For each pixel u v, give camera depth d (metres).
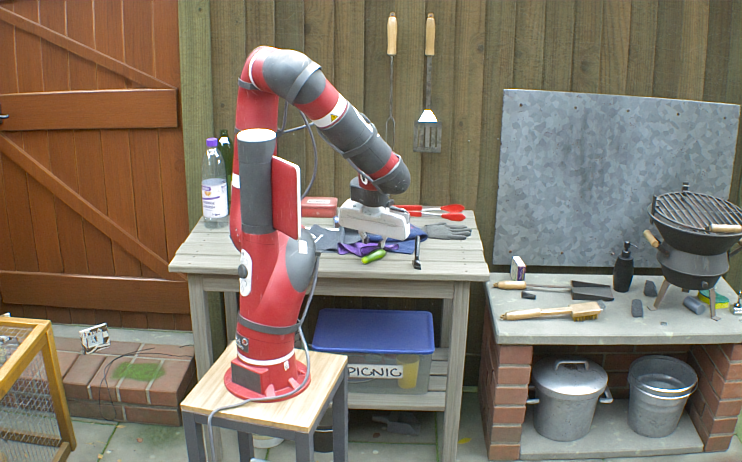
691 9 2.346
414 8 2.401
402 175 1.879
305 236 1.744
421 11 2.400
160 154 2.675
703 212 2.286
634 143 2.498
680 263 2.280
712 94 2.446
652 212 2.312
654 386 2.624
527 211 2.604
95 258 2.836
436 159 2.582
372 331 2.474
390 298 2.782
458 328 2.206
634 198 2.568
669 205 2.350
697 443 2.434
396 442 2.575
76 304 2.889
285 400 1.755
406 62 2.470
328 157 2.592
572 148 2.517
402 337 2.438
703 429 2.461
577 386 2.406
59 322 2.949
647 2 2.347
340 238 2.300
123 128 2.646
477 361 2.848
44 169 2.701
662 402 2.409
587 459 2.454
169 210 2.751
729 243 2.190
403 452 2.518
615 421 2.595
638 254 2.642
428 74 2.439
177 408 2.599
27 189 2.747
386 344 2.395
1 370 1.986
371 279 2.166
